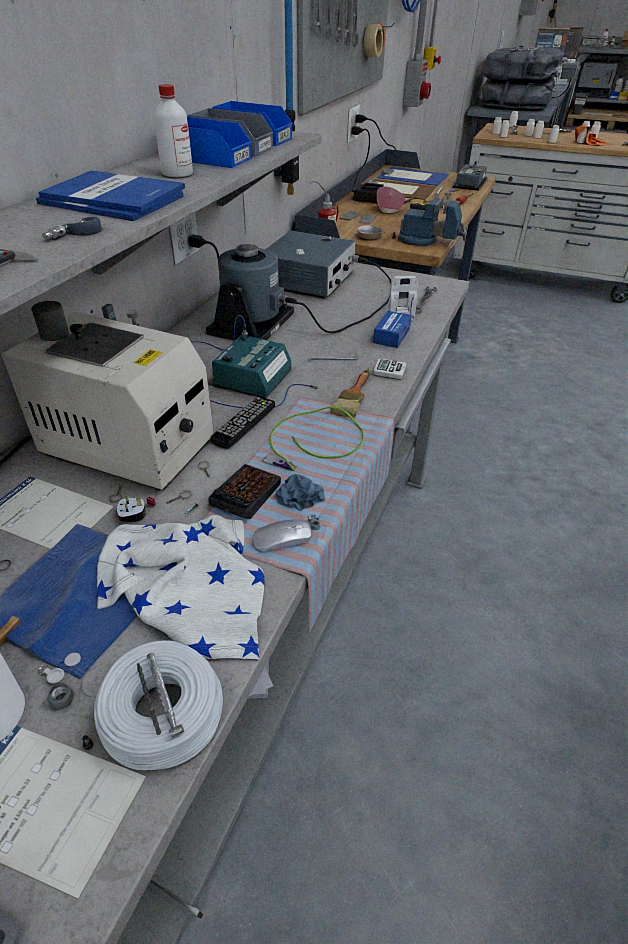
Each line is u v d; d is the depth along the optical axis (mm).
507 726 1806
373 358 1678
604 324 3855
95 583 1050
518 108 4839
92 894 710
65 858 736
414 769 1705
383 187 2598
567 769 1716
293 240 2070
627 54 8523
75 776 807
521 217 3987
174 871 1303
